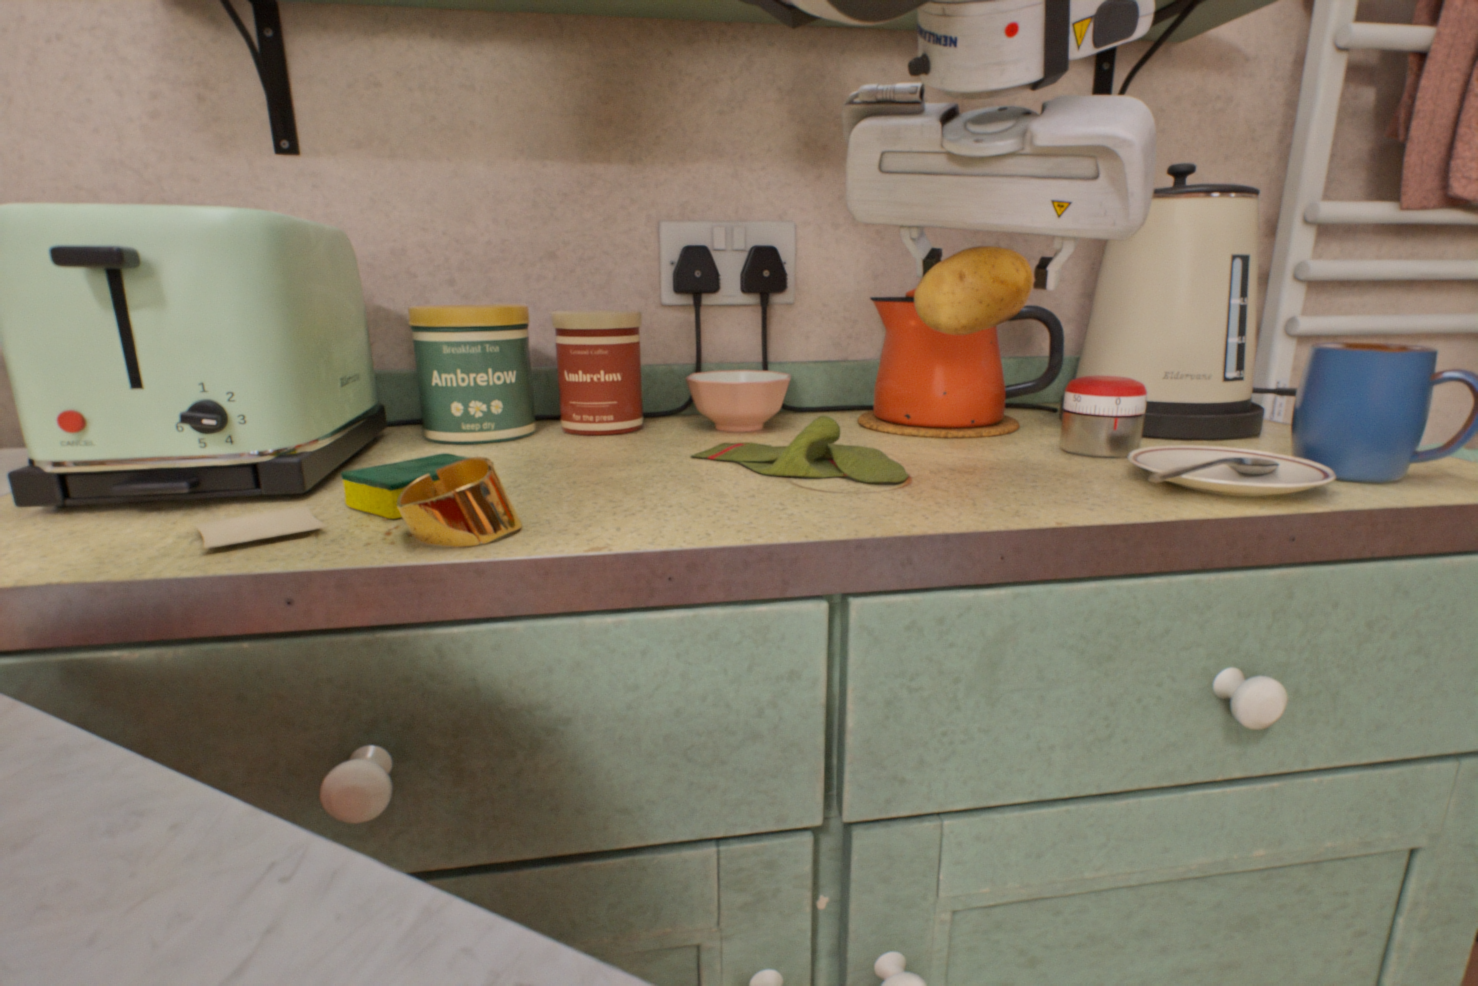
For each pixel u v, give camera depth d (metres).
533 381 0.854
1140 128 0.458
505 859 0.469
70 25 0.723
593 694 0.450
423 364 0.720
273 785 0.434
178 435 0.506
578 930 0.491
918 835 0.514
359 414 0.669
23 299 0.472
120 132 0.750
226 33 0.743
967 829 0.519
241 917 0.213
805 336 0.907
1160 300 0.727
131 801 0.262
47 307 0.474
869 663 0.474
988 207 0.524
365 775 0.408
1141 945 0.584
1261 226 0.962
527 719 0.448
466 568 0.420
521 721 0.448
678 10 0.771
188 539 0.459
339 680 0.424
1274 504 0.518
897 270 0.904
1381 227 0.988
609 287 0.859
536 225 0.830
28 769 0.279
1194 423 0.724
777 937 0.517
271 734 0.426
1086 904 0.564
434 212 0.812
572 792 0.465
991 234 0.911
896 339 0.779
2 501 0.544
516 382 0.740
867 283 0.903
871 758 0.492
